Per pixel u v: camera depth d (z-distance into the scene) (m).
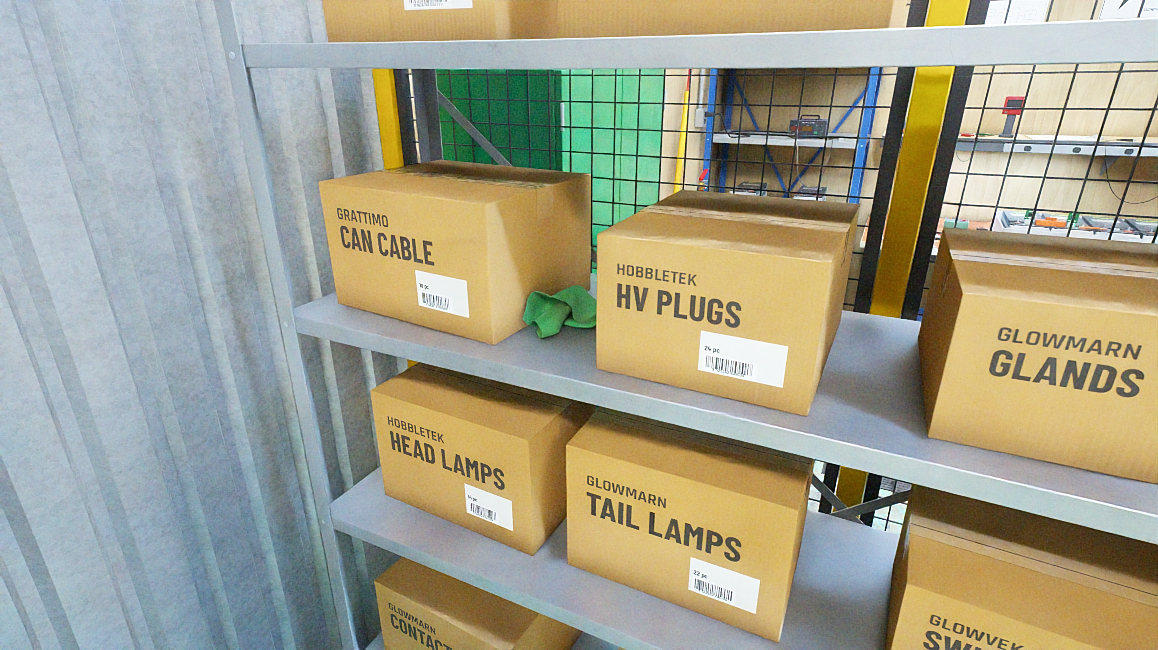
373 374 1.748
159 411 1.252
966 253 0.795
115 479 1.178
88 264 1.079
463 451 1.149
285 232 1.413
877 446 0.717
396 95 1.470
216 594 1.434
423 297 1.023
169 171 1.189
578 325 1.033
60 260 1.042
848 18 0.649
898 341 0.982
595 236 1.727
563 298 1.027
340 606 1.358
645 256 0.802
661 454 1.010
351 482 1.745
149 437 1.220
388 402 1.209
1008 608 0.806
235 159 1.296
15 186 0.976
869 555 1.153
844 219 0.884
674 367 0.838
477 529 1.205
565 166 1.501
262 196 1.021
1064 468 0.680
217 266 1.283
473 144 1.435
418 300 1.032
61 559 1.122
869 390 0.838
